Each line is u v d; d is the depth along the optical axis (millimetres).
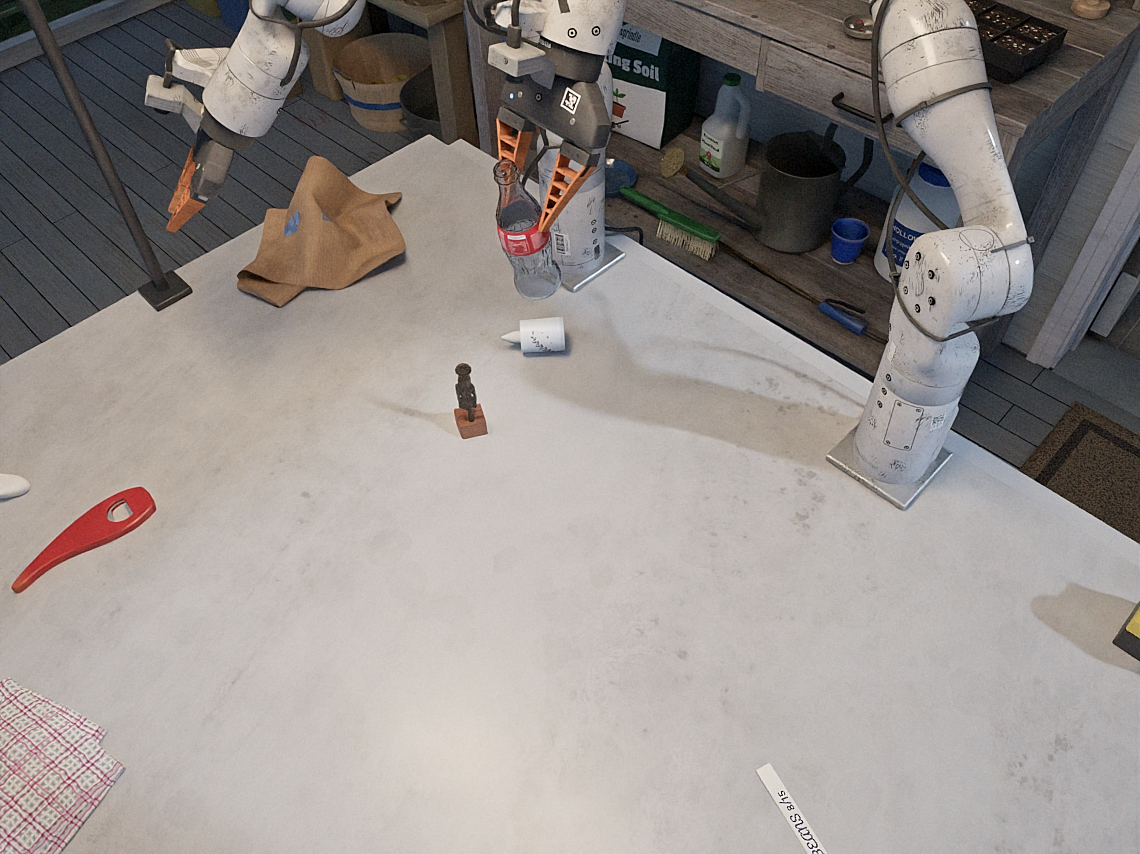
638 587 997
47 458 1143
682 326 1259
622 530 1046
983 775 853
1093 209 1871
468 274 1345
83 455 1144
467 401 1098
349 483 1102
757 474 1091
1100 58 1433
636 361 1219
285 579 1018
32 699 897
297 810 854
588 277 1316
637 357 1224
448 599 995
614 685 925
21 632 984
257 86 909
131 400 1203
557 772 870
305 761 884
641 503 1070
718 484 1084
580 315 1280
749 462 1103
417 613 985
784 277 2036
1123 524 1860
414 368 1224
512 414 1165
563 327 1203
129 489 1093
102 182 2787
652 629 964
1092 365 2150
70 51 3353
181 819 851
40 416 1190
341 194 1427
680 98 2304
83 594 1013
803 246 2072
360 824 844
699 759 873
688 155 2355
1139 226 1896
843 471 1090
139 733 907
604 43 789
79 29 3394
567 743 888
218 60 958
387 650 958
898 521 1041
